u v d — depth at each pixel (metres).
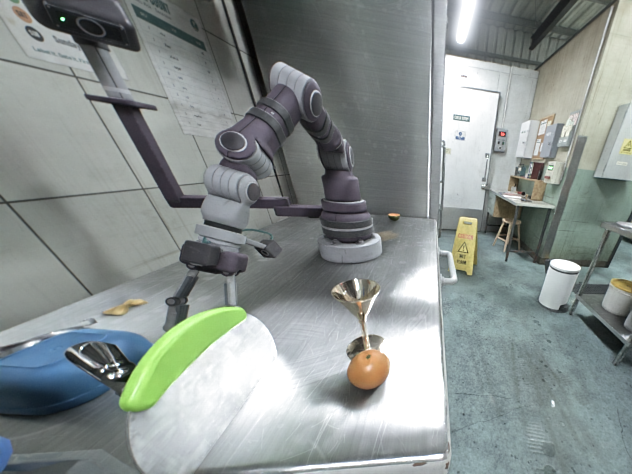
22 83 0.369
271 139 0.305
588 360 1.557
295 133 0.936
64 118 0.412
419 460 0.225
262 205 0.544
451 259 0.734
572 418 1.174
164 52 0.561
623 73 2.081
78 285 0.433
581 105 2.273
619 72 2.074
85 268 0.441
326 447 0.225
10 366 0.220
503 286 2.407
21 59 0.368
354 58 0.839
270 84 0.319
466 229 2.446
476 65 3.093
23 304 0.375
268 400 0.260
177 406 0.186
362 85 0.881
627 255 3.864
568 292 1.985
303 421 0.244
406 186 1.089
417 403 0.274
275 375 0.289
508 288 2.378
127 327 0.335
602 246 1.686
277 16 0.766
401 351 0.345
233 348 0.242
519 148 3.493
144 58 0.523
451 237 3.792
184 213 0.616
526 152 3.327
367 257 0.614
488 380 1.331
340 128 0.944
